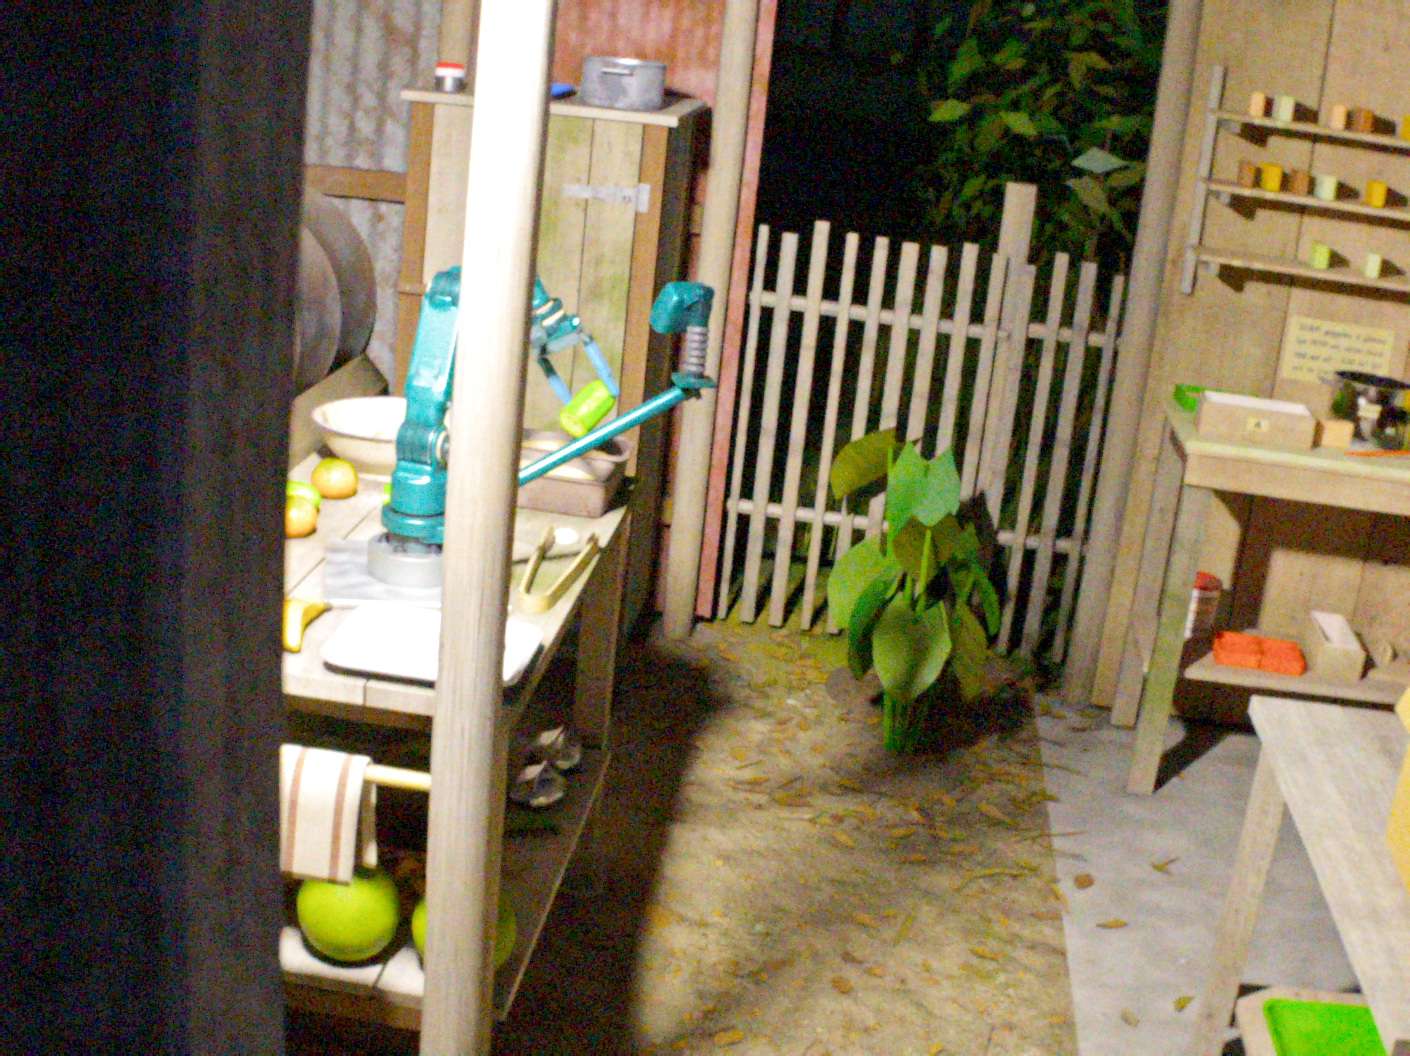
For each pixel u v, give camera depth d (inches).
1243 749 177.02
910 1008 126.54
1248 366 171.34
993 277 182.85
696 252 182.87
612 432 105.20
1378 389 159.21
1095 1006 128.49
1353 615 177.43
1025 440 289.91
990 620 166.45
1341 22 160.65
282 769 21.75
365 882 101.46
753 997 126.25
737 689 180.54
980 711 180.83
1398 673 165.15
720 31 176.18
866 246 438.95
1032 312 379.71
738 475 192.45
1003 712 180.90
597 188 156.34
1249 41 162.45
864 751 166.56
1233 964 117.23
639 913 136.22
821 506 192.23
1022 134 283.10
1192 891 146.99
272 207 18.75
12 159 16.42
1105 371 184.07
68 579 17.61
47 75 16.14
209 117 16.59
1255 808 114.26
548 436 130.95
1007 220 182.98
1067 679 185.10
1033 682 189.35
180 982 19.01
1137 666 178.23
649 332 160.36
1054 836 155.05
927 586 178.53
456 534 83.14
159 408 16.95
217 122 16.81
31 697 18.07
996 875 147.27
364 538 113.04
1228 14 162.01
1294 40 161.81
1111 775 168.44
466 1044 91.53
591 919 134.64
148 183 16.31
